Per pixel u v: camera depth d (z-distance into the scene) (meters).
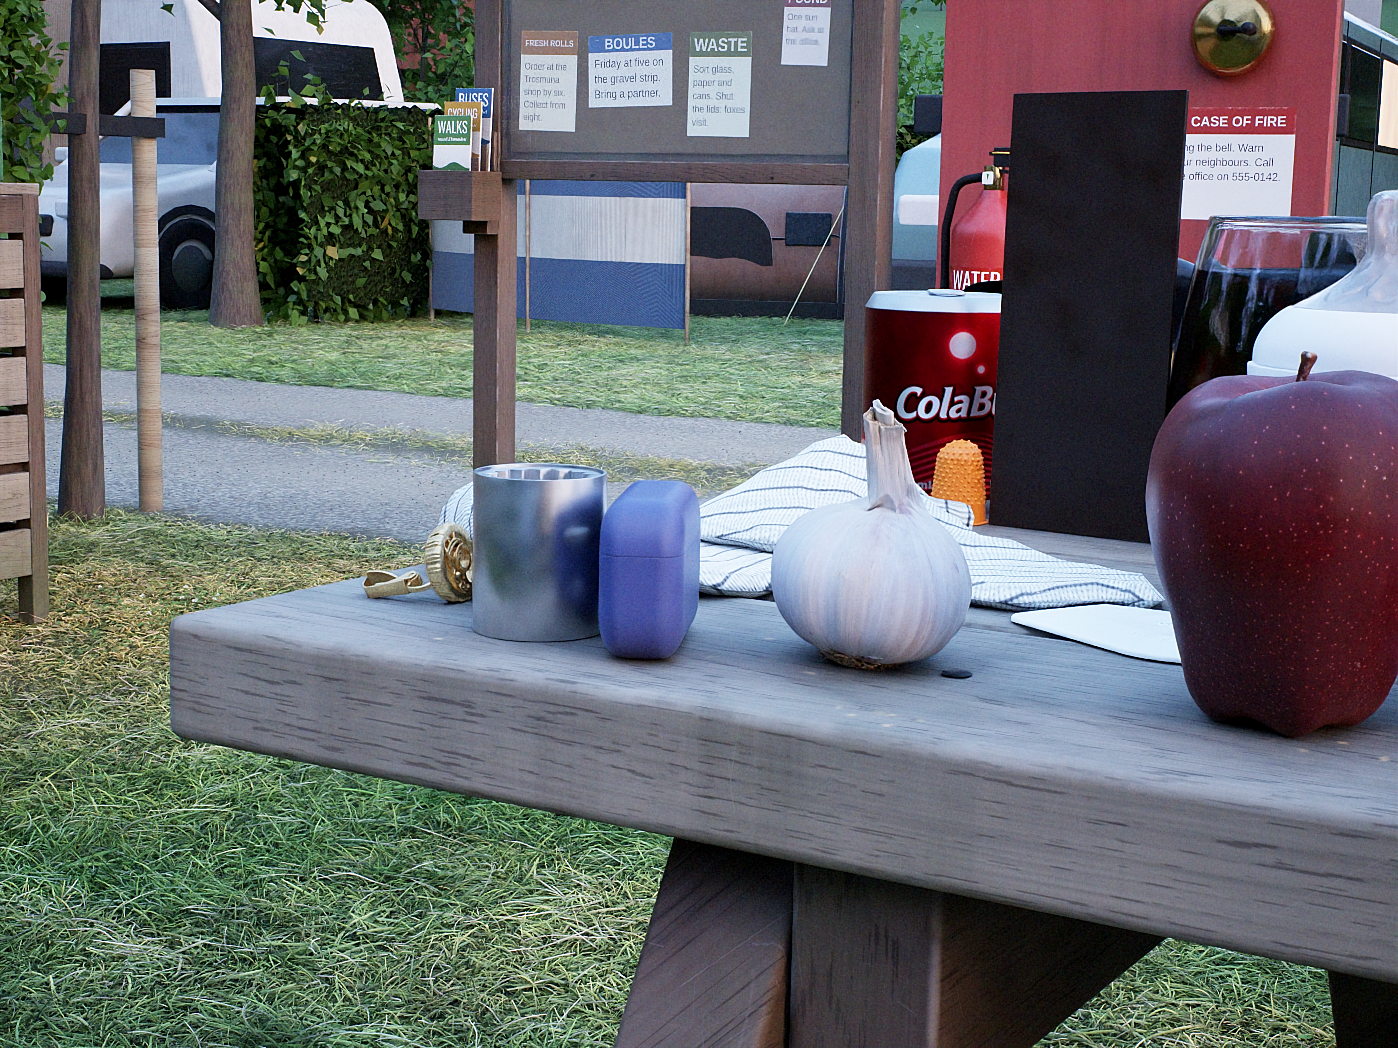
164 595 4.619
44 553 4.289
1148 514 0.556
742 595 0.714
